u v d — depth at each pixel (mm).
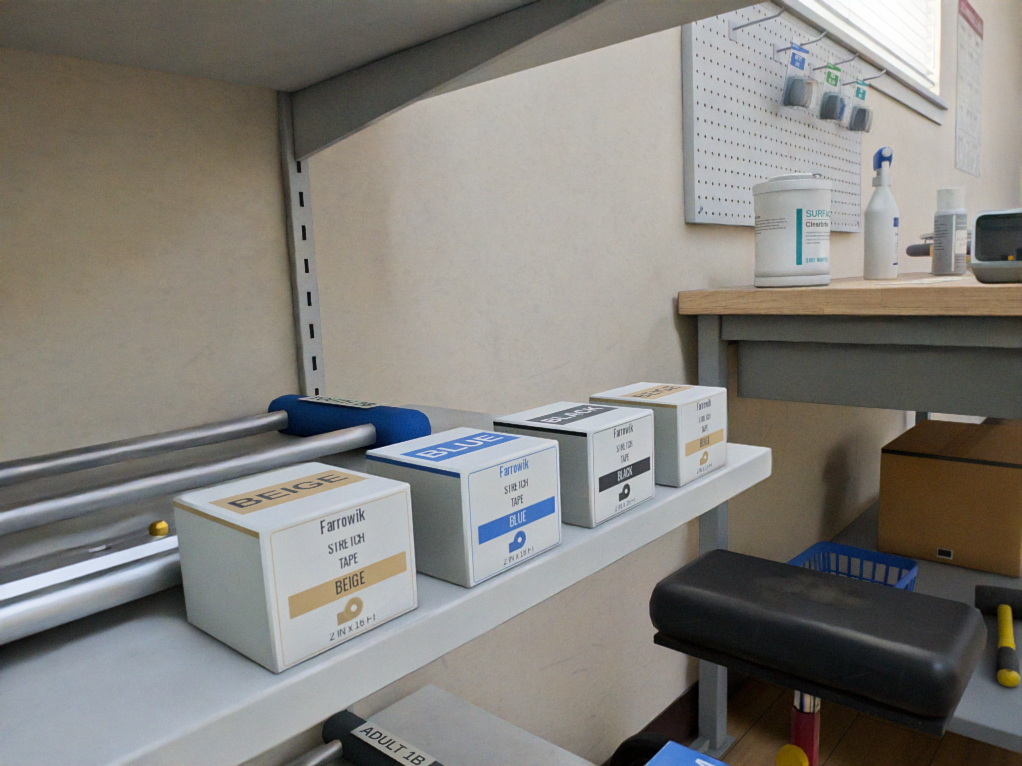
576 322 1068
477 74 661
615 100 1104
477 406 927
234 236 674
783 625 775
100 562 301
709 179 1293
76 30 494
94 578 286
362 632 284
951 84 2694
